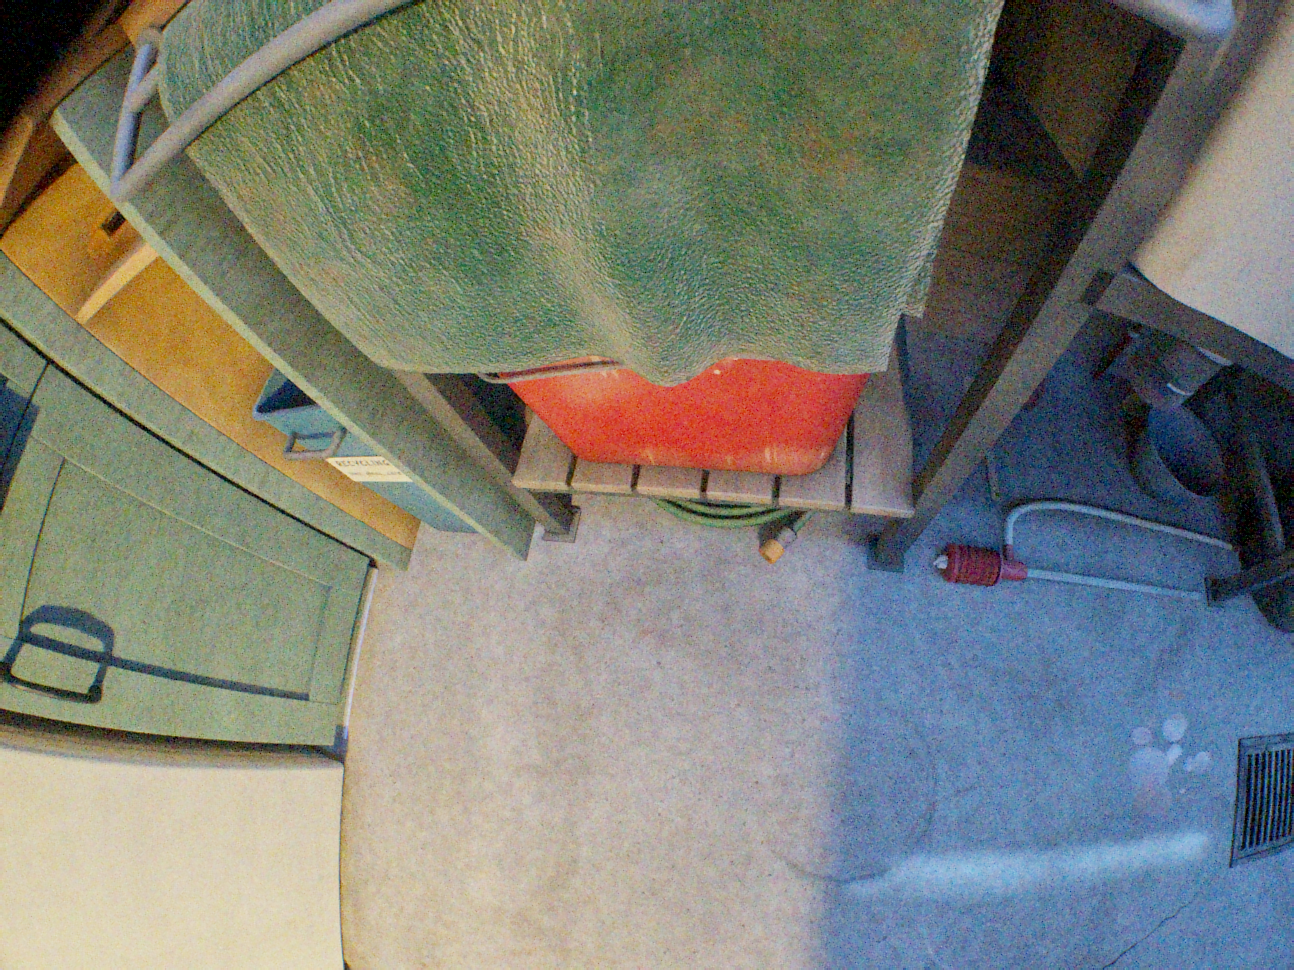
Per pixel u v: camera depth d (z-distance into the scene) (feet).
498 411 2.134
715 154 0.513
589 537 2.676
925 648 2.492
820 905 2.146
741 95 0.428
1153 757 2.281
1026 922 2.069
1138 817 2.191
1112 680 2.418
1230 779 2.203
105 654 0.776
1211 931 1.917
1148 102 0.389
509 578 2.616
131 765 0.844
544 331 0.851
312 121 0.315
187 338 0.939
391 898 2.095
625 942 2.090
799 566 2.618
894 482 1.955
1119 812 2.208
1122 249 0.669
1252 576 2.155
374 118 0.362
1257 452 2.119
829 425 1.553
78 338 0.459
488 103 0.402
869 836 2.239
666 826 2.264
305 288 0.641
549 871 2.188
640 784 2.321
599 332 0.864
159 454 0.964
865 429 2.024
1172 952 1.913
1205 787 2.205
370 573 2.578
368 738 2.357
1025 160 1.697
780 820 2.270
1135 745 2.309
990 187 1.911
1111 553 2.627
